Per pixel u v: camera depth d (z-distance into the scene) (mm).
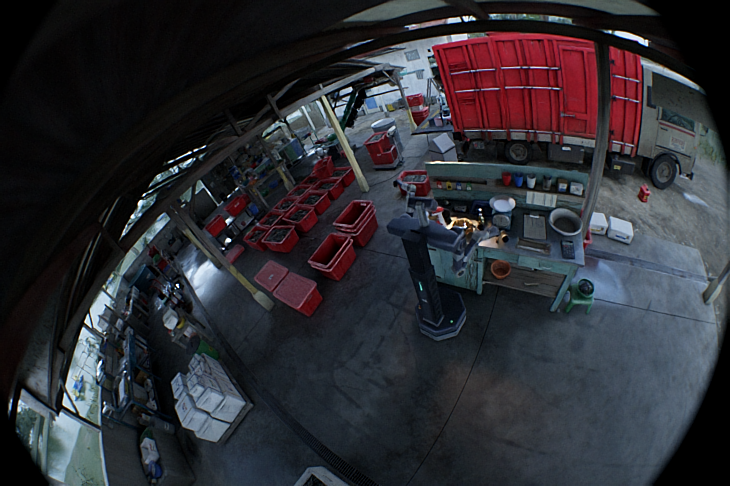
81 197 416
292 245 4407
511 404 1376
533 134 2840
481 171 1862
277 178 8391
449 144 3547
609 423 669
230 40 480
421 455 1395
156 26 177
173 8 162
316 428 1903
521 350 1663
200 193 9030
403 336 2347
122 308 4803
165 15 168
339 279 3298
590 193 1240
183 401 1891
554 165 3061
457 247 1323
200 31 296
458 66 2745
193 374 2008
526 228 1652
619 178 2092
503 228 1757
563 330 1538
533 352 1584
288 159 8649
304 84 5036
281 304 3448
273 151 6423
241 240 5770
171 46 275
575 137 2314
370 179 5185
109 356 2671
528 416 1217
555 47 1568
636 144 1458
